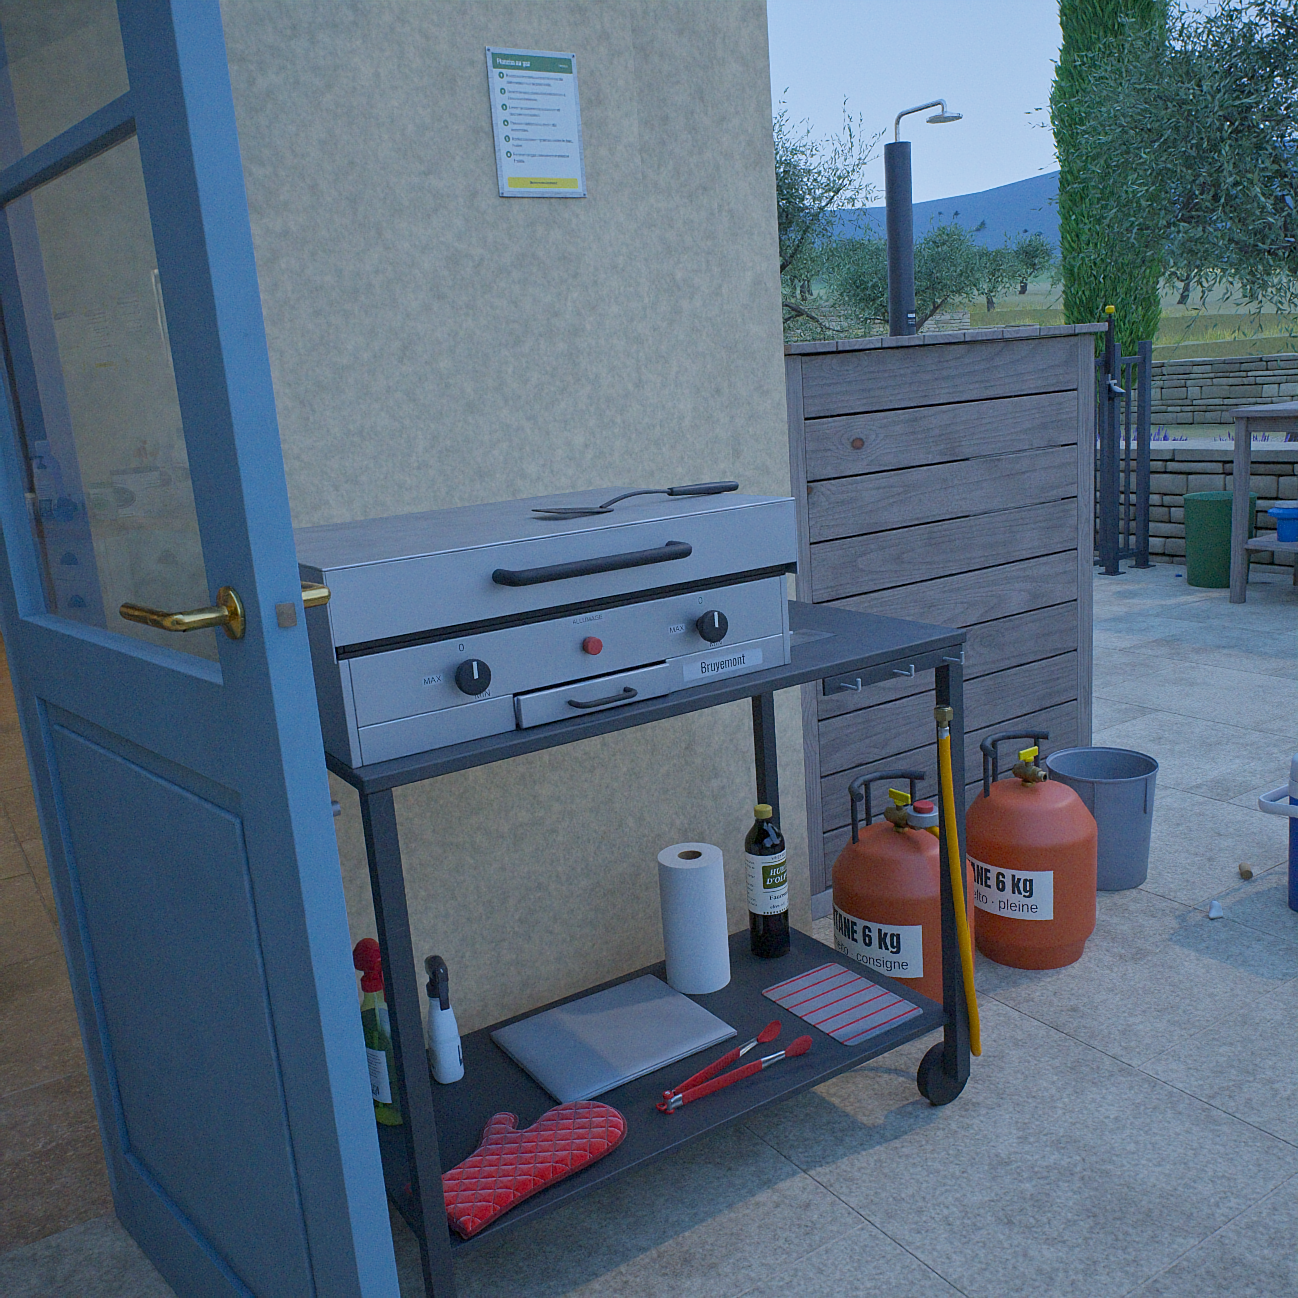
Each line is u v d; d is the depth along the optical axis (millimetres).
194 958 1351
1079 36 14040
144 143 999
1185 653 4705
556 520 1574
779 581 1652
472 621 1397
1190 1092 1985
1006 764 2970
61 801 1649
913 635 1797
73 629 1467
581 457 2154
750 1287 1641
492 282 2016
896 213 5027
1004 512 2836
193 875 1296
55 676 1517
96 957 1692
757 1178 1857
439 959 1830
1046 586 2954
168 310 1031
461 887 2149
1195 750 3605
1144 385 6307
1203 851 2901
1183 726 3834
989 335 2698
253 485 1000
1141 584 6080
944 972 1936
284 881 1096
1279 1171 1783
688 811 2398
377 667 1359
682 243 2202
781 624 1665
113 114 1049
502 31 1962
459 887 2147
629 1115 1744
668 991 2063
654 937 2398
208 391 1004
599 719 1484
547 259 2063
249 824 1132
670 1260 1700
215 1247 1544
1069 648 3036
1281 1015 2185
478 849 2157
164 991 1461
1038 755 2493
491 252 2007
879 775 2307
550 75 2013
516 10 1970
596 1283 1668
